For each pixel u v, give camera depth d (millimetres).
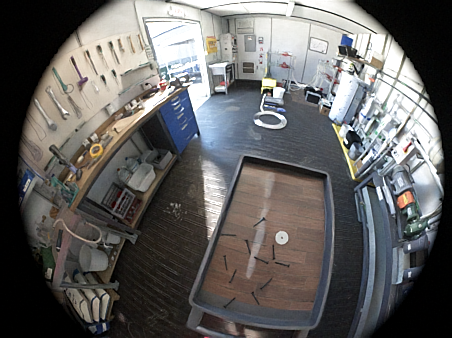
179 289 858
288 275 338
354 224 1032
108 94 837
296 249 389
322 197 494
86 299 348
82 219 563
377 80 990
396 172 664
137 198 1239
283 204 498
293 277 331
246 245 419
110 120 992
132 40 716
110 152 701
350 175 1420
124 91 959
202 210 1331
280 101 2774
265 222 463
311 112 2460
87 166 618
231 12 1615
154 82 1403
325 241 383
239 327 629
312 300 263
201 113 2570
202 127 2227
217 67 2510
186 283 898
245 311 278
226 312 269
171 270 967
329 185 477
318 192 510
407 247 328
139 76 1110
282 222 455
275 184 555
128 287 797
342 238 980
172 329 585
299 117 2305
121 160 1309
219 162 1701
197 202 1389
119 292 735
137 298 741
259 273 357
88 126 759
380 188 797
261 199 519
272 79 2820
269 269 361
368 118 1301
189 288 870
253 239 430
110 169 1166
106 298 546
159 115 1147
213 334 210
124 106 1107
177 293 833
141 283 852
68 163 450
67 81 336
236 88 3467
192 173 1628
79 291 356
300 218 455
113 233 855
